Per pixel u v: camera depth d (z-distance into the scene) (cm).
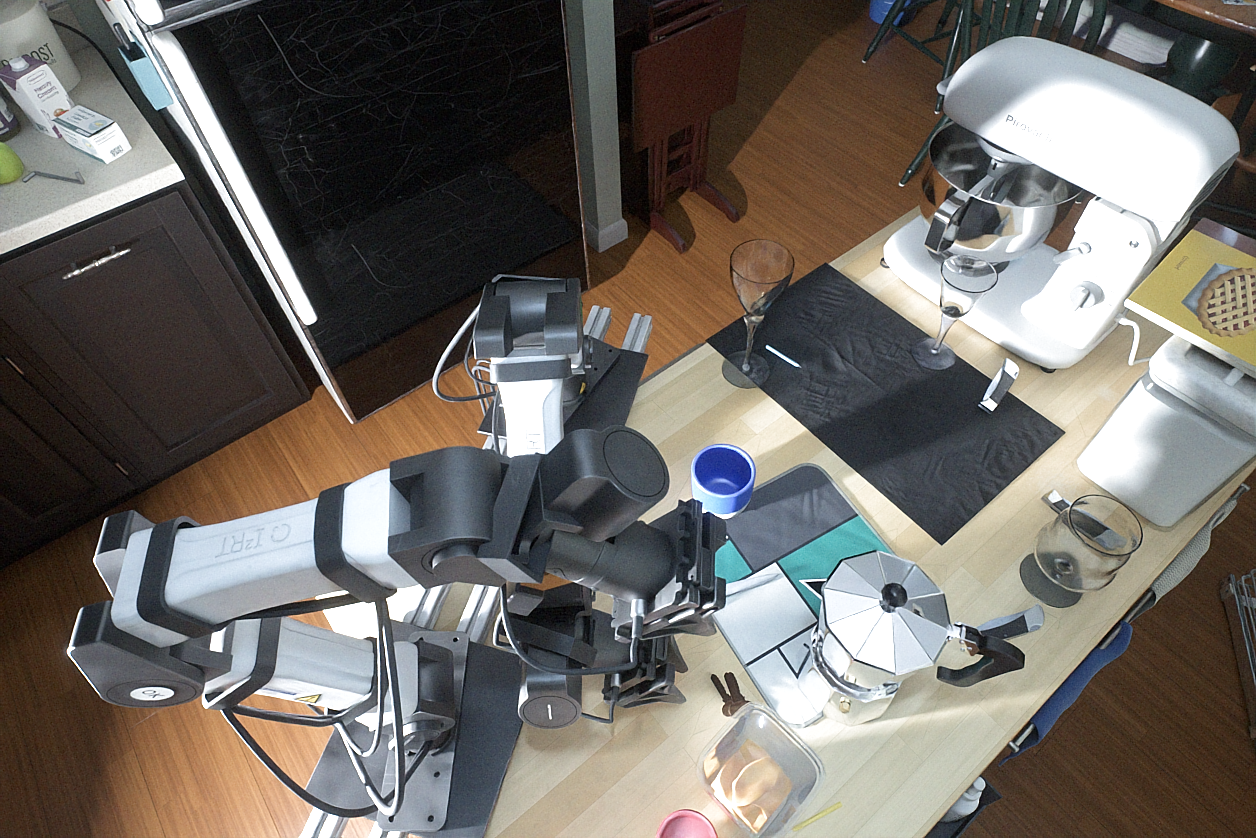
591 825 80.4
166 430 196.0
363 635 93.7
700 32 225.6
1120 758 165.2
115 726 176.3
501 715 84.0
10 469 175.7
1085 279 107.0
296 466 218.3
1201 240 94.0
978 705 86.4
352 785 80.2
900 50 343.7
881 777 82.2
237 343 193.4
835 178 289.5
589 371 112.0
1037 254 125.2
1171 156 89.8
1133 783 162.2
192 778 169.0
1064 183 116.5
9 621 192.8
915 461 106.0
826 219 275.4
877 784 81.8
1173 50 263.8
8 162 150.8
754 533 100.2
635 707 87.5
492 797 79.0
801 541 99.2
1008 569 96.1
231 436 222.3
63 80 171.2
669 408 113.1
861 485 104.1
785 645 91.1
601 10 206.8
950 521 100.2
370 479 49.1
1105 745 166.8
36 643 189.0
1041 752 166.4
